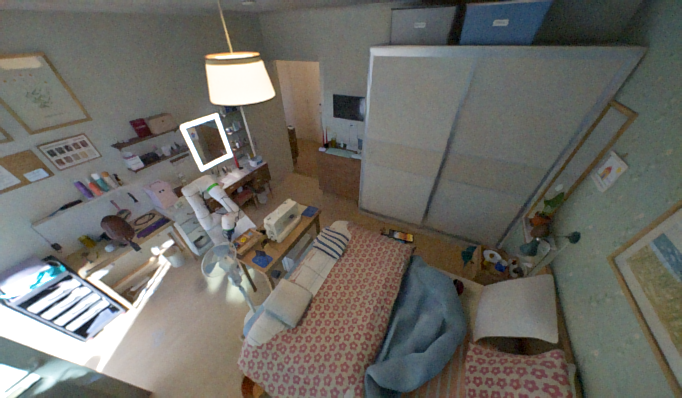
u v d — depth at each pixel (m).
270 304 1.704
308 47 3.052
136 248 2.202
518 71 1.817
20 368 1.155
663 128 1.157
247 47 3.120
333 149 3.463
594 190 1.505
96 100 1.990
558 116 1.859
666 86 1.222
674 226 0.946
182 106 2.616
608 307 1.130
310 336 1.670
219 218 2.268
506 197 2.434
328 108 3.448
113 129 2.146
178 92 2.537
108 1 1.669
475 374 1.396
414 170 2.733
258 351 1.598
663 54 1.314
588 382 1.103
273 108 3.684
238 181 3.121
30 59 1.630
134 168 2.283
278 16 3.004
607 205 1.353
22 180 1.756
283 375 1.526
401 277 1.931
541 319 1.362
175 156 2.711
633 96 1.438
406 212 3.172
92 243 2.178
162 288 2.662
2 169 1.661
